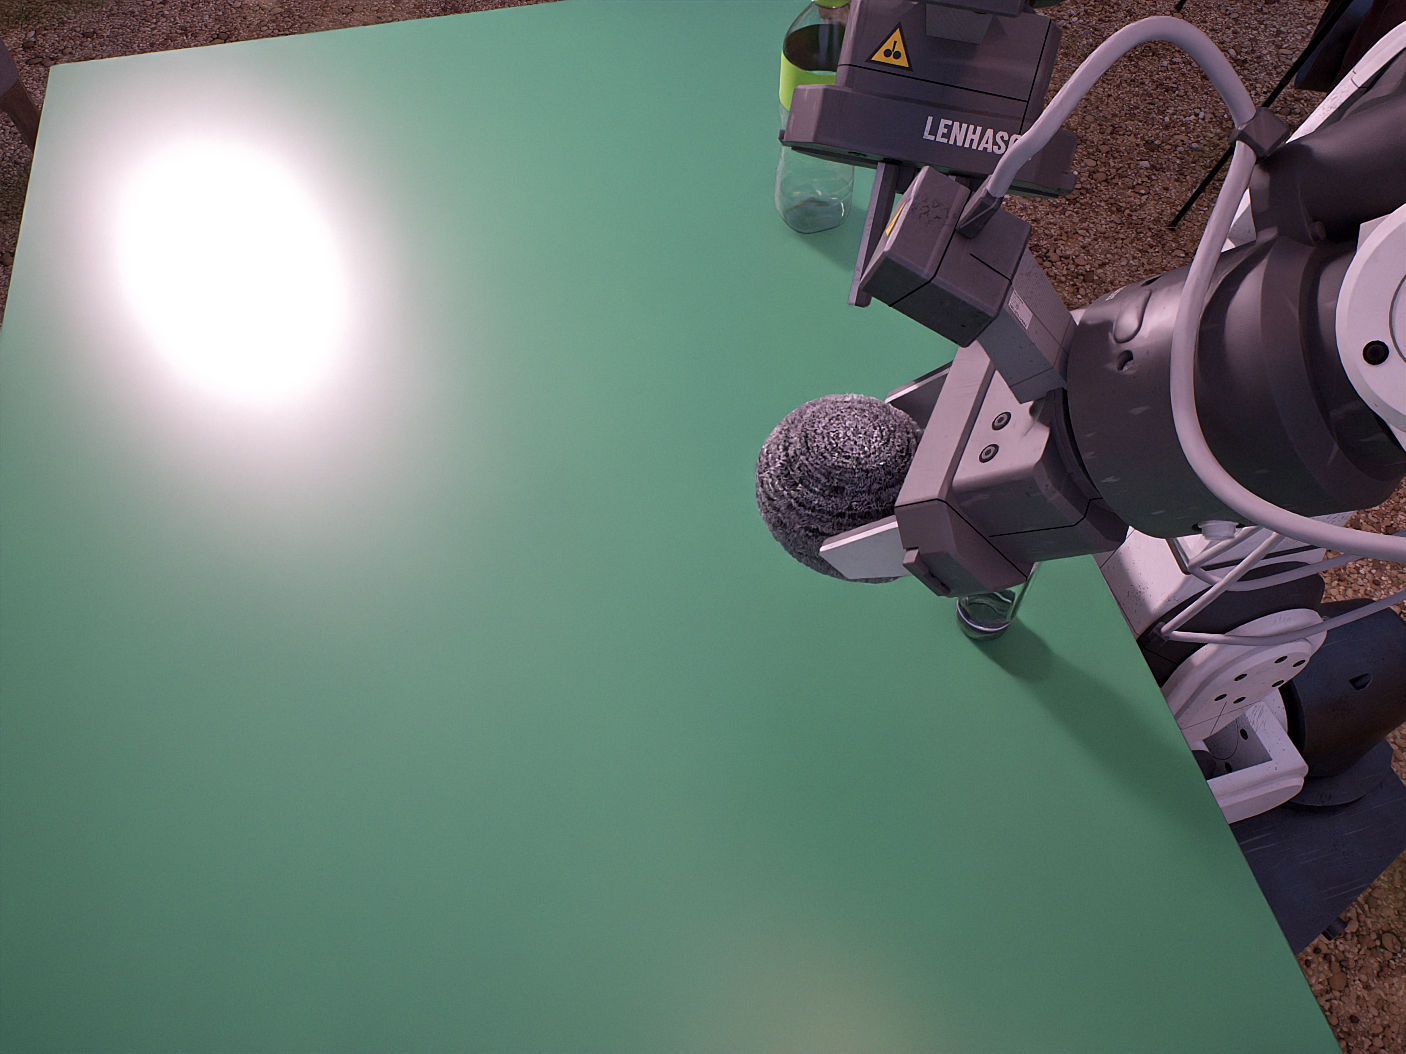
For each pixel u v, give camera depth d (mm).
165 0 2450
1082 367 368
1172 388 329
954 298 360
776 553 758
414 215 957
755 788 663
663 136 1017
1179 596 767
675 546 762
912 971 604
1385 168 313
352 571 752
